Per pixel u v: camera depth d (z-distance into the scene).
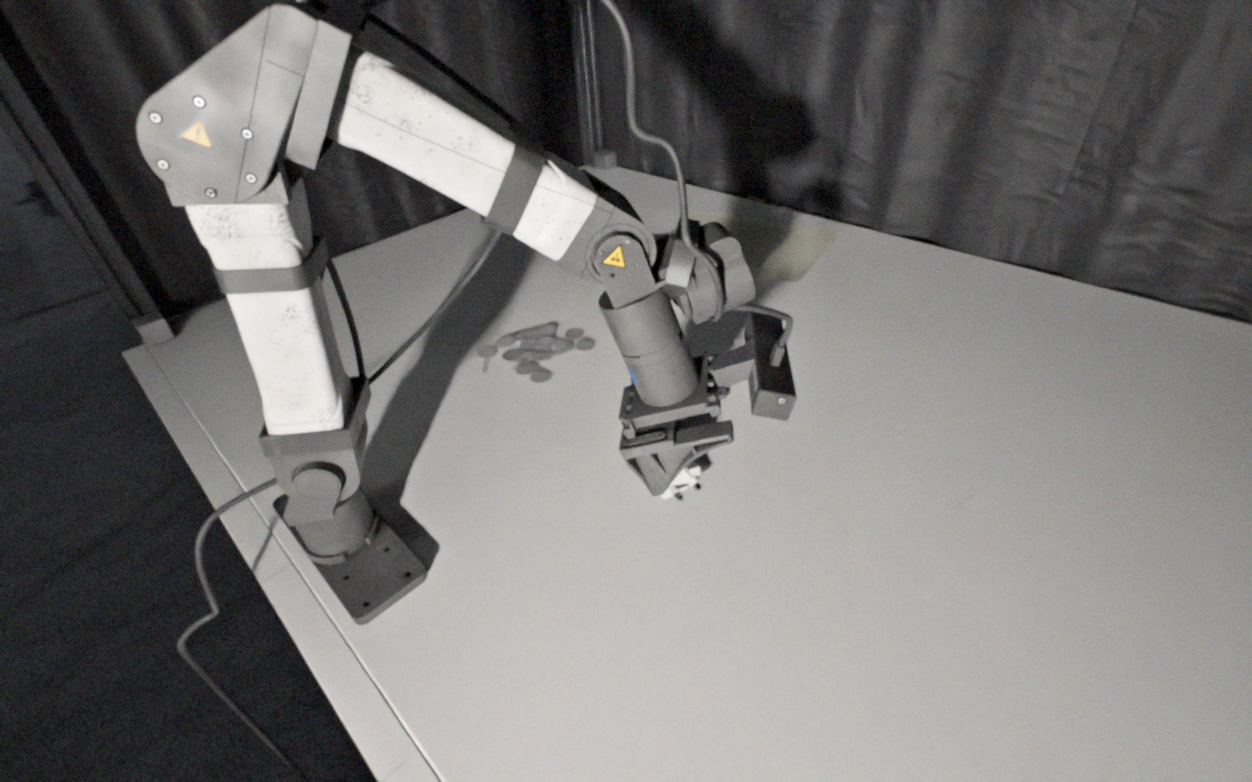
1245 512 0.540
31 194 4.585
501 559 0.554
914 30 0.880
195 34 0.871
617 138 1.410
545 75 1.308
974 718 0.419
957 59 0.867
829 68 1.000
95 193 0.854
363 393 0.512
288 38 0.308
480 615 0.509
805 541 0.547
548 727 0.434
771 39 1.046
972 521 0.552
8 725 1.334
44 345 2.695
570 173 0.413
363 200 1.127
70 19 0.777
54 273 3.339
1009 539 0.534
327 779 1.203
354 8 0.360
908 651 0.460
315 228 1.086
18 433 2.187
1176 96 0.719
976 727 0.415
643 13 1.198
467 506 0.608
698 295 0.476
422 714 0.447
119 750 1.275
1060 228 0.872
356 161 1.089
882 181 1.018
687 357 0.515
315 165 0.345
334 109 0.343
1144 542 0.522
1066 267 0.888
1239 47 0.671
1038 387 0.695
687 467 0.588
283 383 0.444
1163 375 0.697
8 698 1.384
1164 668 0.437
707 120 1.203
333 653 0.494
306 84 0.320
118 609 1.556
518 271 1.027
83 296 3.070
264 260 0.388
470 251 1.106
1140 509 0.550
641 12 1.199
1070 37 0.763
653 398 0.524
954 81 0.882
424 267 1.065
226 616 1.518
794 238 1.056
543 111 1.335
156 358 0.879
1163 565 0.503
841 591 0.504
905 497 0.580
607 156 1.405
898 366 0.744
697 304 0.479
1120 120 0.770
